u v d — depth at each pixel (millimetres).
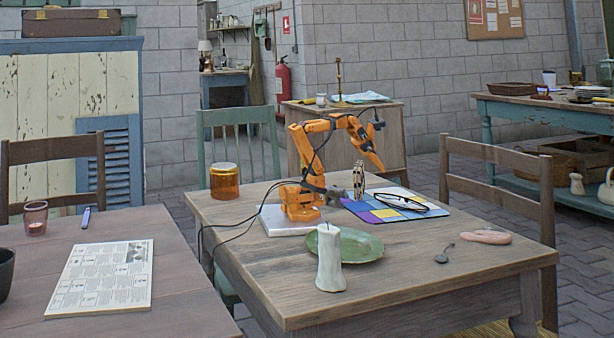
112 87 2197
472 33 4846
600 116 2564
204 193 1415
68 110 2124
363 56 4416
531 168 1233
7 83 2059
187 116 3828
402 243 1026
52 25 2185
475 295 930
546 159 1189
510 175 3217
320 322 784
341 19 4389
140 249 1045
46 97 2102
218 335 740
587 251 2400
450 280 873
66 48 2152
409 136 4473
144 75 3756
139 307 815
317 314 784
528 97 3047
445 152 1497
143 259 996
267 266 942
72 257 1017
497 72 4906
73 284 900
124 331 758
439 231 1081
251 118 1879
